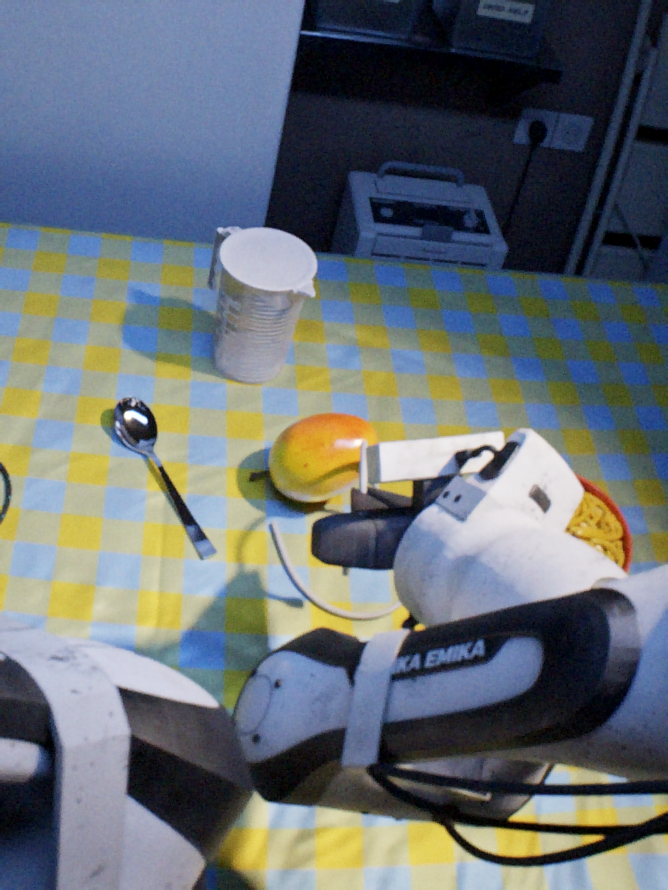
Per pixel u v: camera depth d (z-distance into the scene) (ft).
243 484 2.896
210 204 4.141
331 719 1.256
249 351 3.372
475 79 6.152
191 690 0.842
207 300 3.592
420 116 6.347
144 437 3.023
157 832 0.711
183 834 0.725
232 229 3.219
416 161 6.542
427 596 1.607
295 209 6.851
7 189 4.192
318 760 1.240
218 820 0.750
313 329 3.495
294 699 1.341
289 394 3.222
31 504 2.784
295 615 2.507
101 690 0.728
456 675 1.088
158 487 2.870
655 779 0.856
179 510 2.787
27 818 0.691
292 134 6.519
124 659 0.849
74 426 3.050
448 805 1.275
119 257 3.764
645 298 3.733
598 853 0.850
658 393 3.261
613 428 3.116
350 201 6.232
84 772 0.674
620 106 5.859
